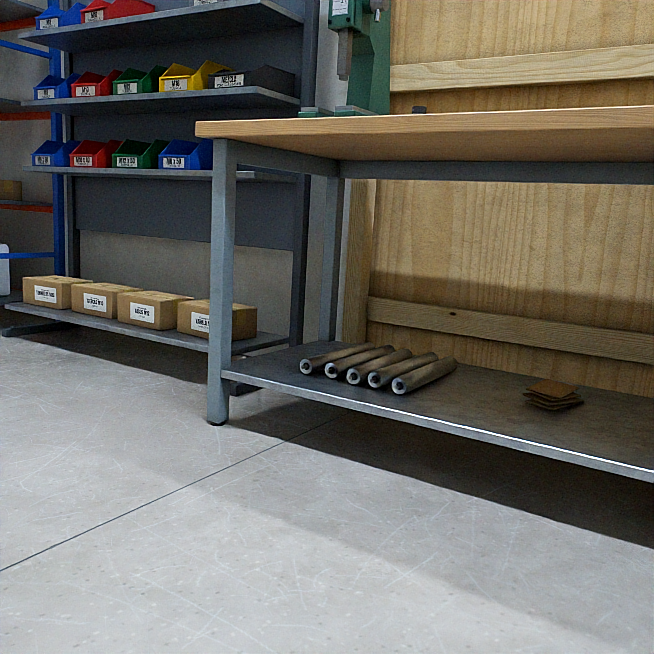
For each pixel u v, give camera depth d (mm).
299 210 2423
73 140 2865
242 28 2418
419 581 1169
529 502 1530
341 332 2585
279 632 1006
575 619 1087
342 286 2555
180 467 1611
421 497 1520
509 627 1054
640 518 1482
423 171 2105
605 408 1718
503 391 1828
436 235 2349
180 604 1062
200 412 2048
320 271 2603
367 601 1100
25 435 1767
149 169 2474
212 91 2259
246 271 2811
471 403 1688
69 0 2977
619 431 1529
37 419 1899
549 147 1552
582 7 2000
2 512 1335
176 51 2680
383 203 2448
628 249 2012
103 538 1254
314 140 1691
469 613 1084
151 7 2682
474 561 1250
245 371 1880
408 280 2431
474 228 2269
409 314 2395
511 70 2091
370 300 2478
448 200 2308
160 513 1367
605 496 1591
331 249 2327
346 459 1727
